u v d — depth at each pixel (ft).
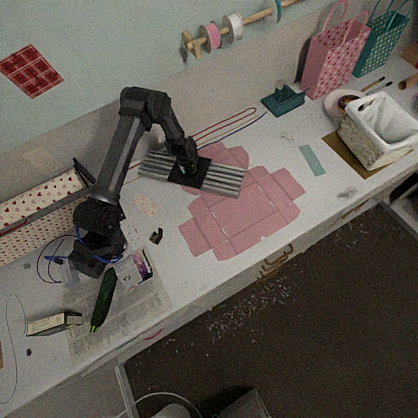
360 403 4.230
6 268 2.846
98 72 2.194
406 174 4.229
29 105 2.122
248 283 4.156
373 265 5.211
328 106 3.418
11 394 2.273
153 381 4.676
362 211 5.436
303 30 3.068
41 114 2.227
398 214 5.388
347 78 3.534
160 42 2.261
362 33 3.085
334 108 3.408
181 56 2.469
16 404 2.234
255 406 3.473
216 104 3.314
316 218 2.739
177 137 2.354
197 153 2.987
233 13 2.271
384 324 4.710
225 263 2.618
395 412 4.137
